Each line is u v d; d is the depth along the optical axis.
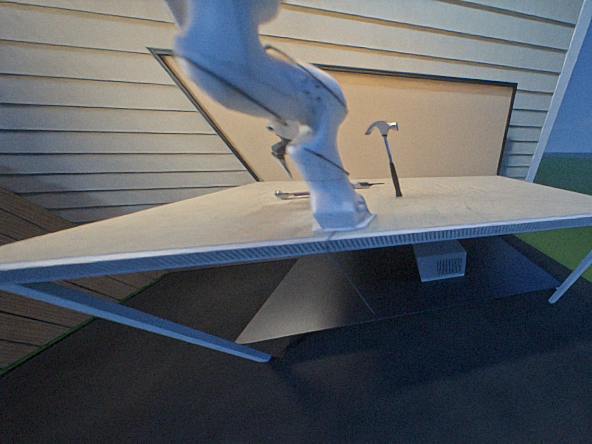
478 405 0.788
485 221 0.558
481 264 1.383
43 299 0.421
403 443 0.685
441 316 1.210
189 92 0.889
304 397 0.810
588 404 0.793
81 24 0.740
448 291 1.116
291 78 0.326
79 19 0.732
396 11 0.907
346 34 0.920
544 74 1.249
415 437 0.699
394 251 1.553
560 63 1.224
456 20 0.977
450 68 1.108
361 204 0.537
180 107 0.954
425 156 1.353
